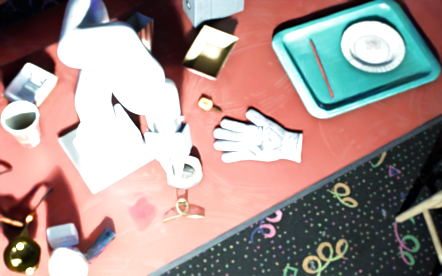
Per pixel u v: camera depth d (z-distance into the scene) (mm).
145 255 1693
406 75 1958
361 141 1856
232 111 1896
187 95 1919
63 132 1857
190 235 1720
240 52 1993
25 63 1964
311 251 2482
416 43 1993
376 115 1897
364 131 1871
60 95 1913
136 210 1749
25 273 1664
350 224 2534
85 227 1726
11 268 1619
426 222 2542
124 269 1675
